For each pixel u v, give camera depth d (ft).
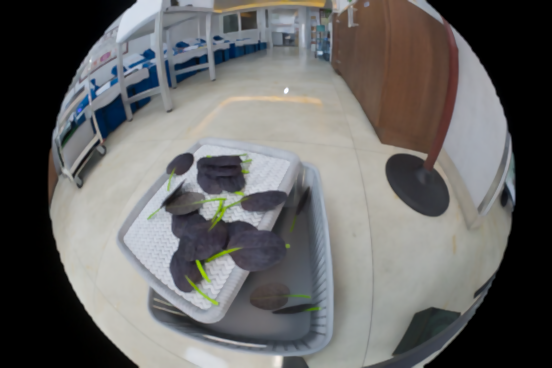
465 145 1.401
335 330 0.885
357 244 1.371
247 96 3.757
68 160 1.300
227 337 0.774
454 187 1.691
